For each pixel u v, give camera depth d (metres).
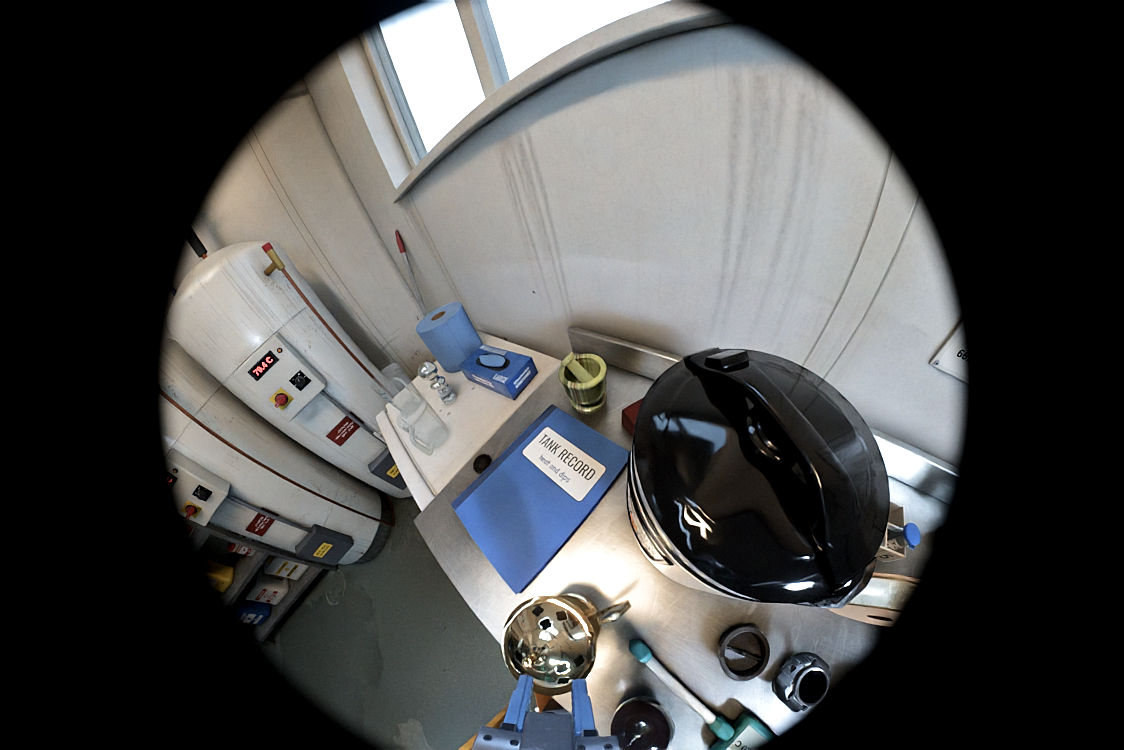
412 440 0.630
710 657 0.178
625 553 0.303
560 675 0.135
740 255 0.262
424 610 0.903
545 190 0.375
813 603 0.087
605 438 0.426
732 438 0.161
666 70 0.144
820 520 0.092
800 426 0.121
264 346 0.483
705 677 0.162
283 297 0.551
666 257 0.340
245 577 0.566
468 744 0.207
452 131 0.332
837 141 0.097
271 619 0.674
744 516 0.122
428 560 1.103
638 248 0.359
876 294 0.157
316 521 0.797
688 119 0.178
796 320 0.259
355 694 0.532
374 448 0.983
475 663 0.710
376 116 0.456
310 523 0.766
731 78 0.117
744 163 0.179
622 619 0.242
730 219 0.238
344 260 1.005
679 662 0.185
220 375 0.419
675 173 0.239
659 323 0.443
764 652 0.150
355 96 0.365
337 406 0.777
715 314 0.350
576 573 0.298
